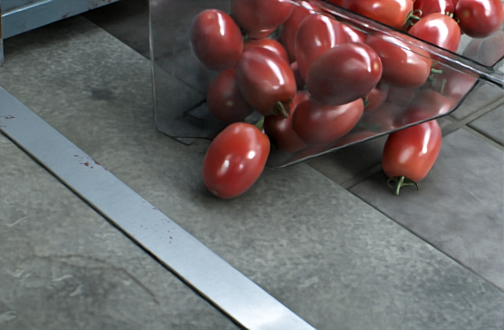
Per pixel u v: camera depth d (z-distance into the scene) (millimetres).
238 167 968
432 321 903
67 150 1011
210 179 970
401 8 1113
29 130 1028
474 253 991
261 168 987
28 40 1176
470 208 1049
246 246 944
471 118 1197
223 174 966
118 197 965
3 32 1098
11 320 819
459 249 992
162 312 857
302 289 909
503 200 1070
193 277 893
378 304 909
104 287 869
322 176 1052
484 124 1186
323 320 882
